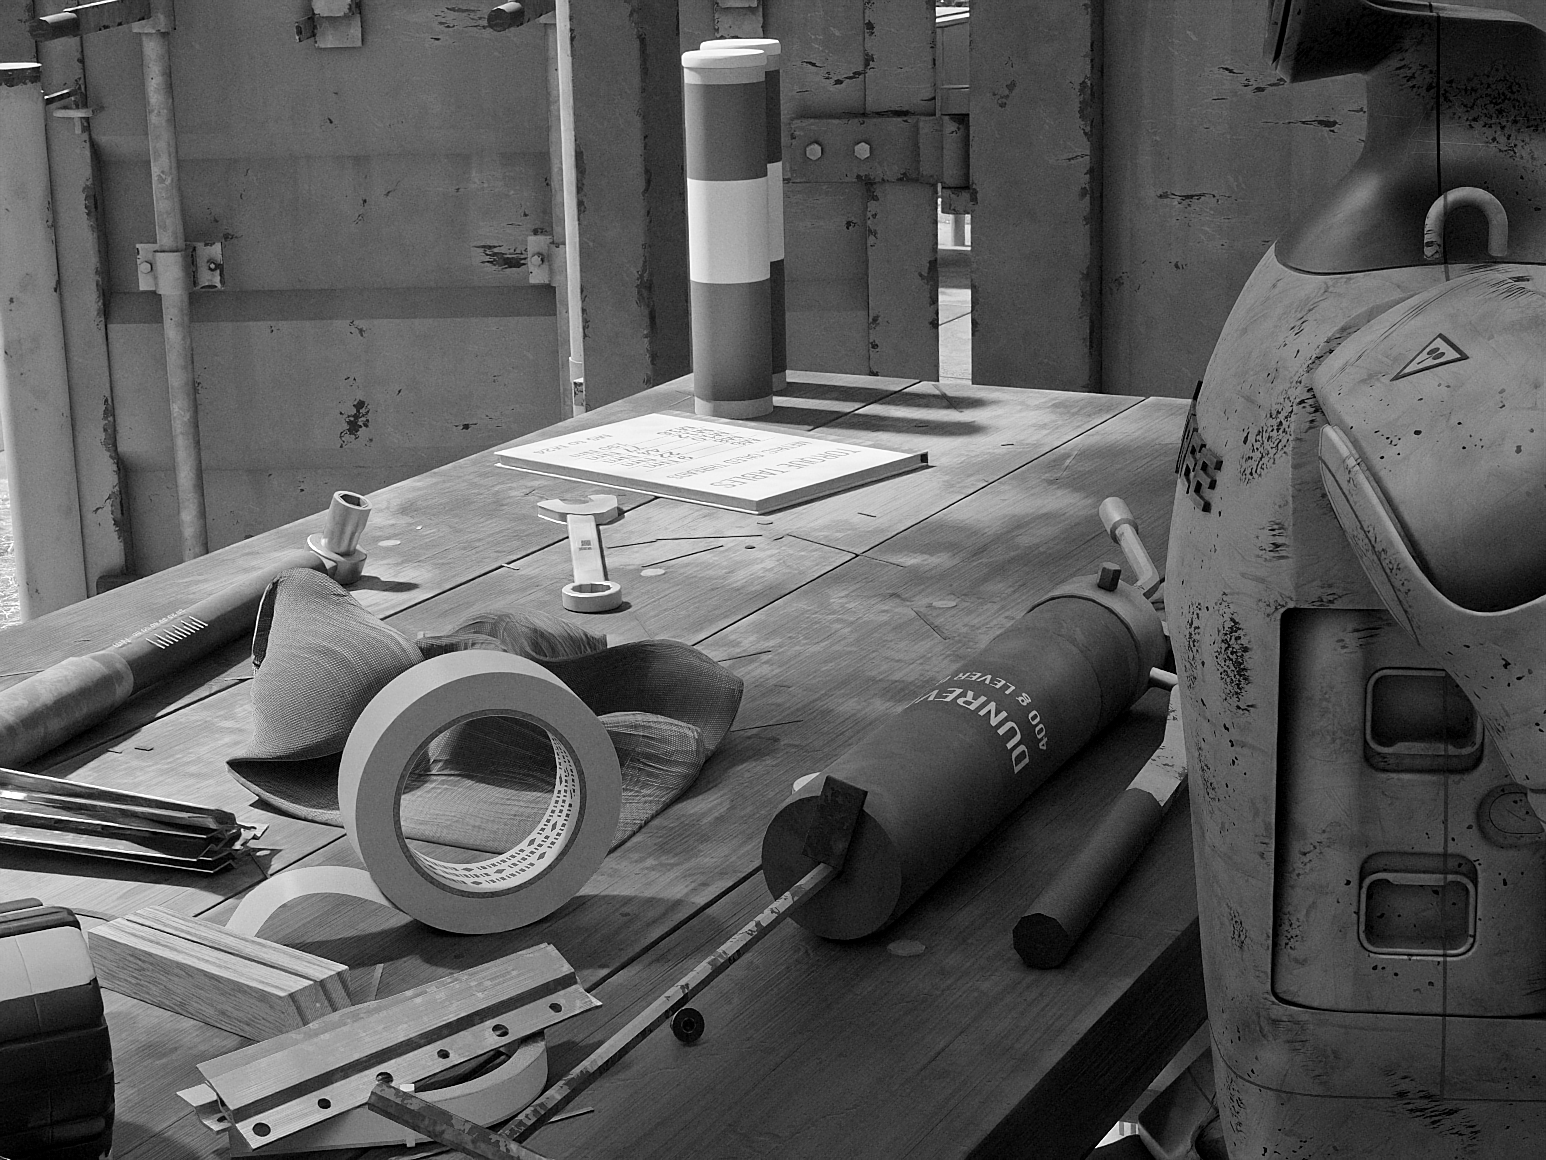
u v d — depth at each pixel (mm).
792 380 2031
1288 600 773
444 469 1778
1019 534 1583
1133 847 1061
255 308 3658
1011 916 1038
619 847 1116
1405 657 777
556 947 1019
